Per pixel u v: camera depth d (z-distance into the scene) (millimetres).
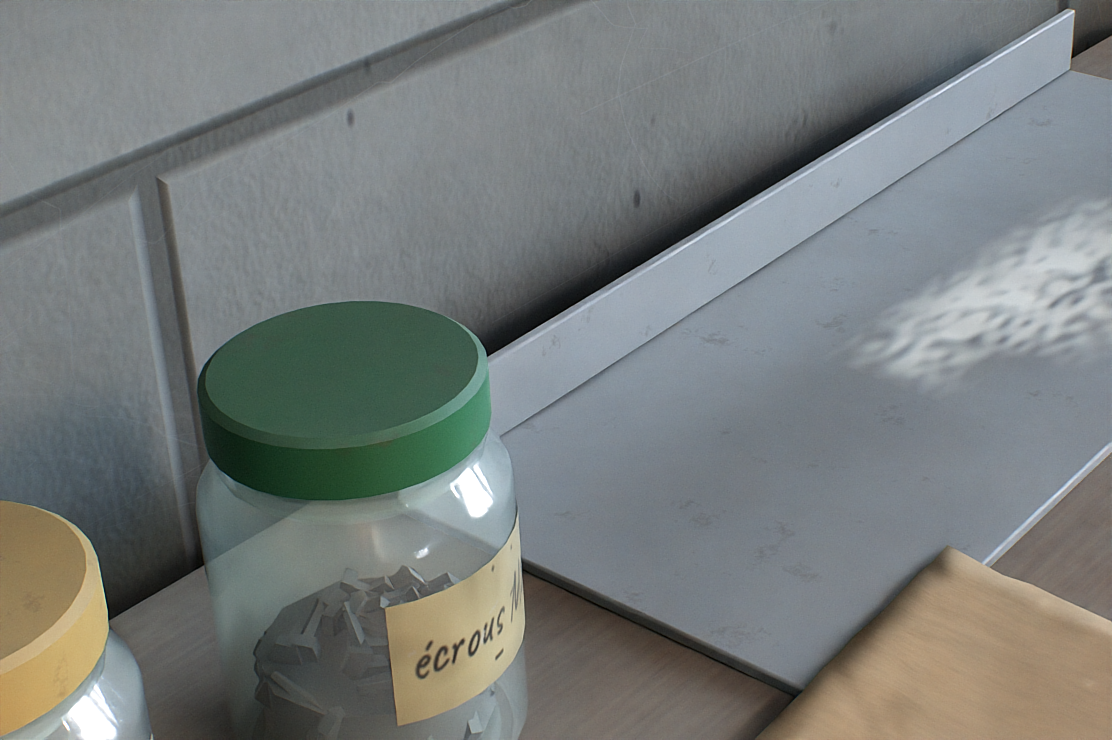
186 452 577
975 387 605
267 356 440
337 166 588
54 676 357
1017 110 789
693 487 564
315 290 597
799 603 515
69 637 359
